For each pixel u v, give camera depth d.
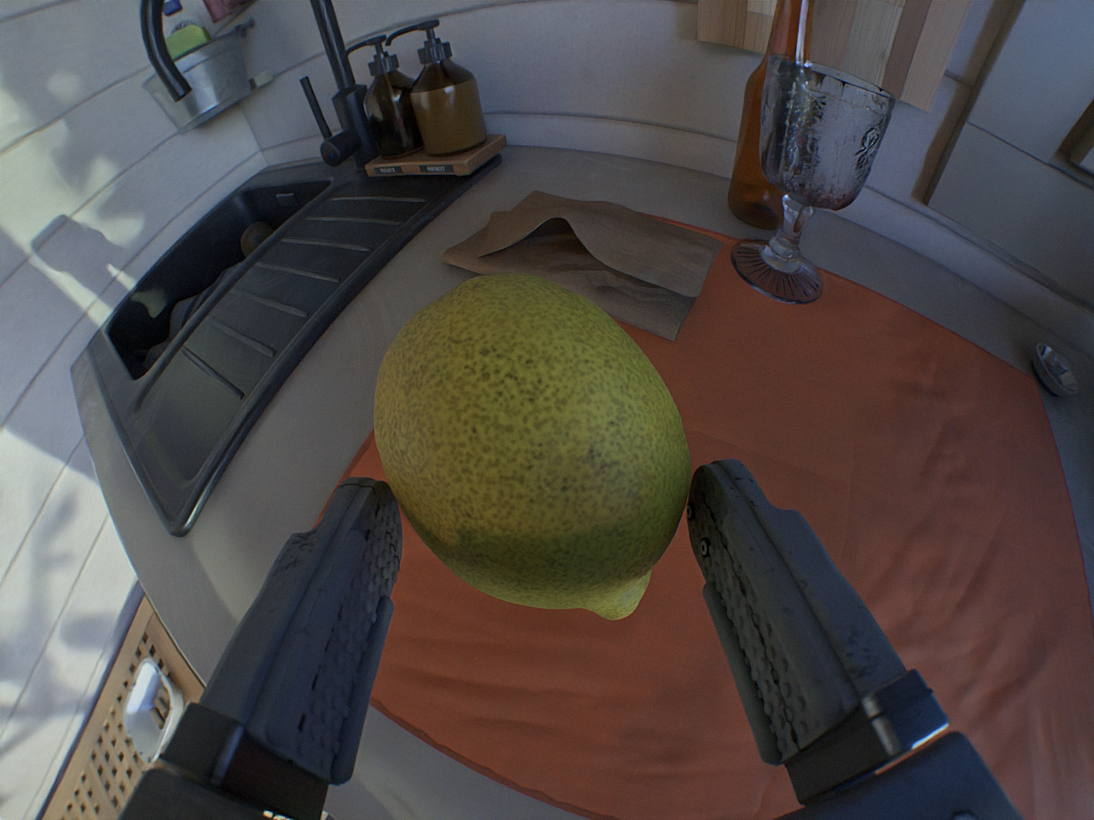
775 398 0.198
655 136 0.345
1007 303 0.231
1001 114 0.121
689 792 0.100
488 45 0.314
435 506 0.075
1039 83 0.087
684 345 0.223
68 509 0.359
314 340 0.255
